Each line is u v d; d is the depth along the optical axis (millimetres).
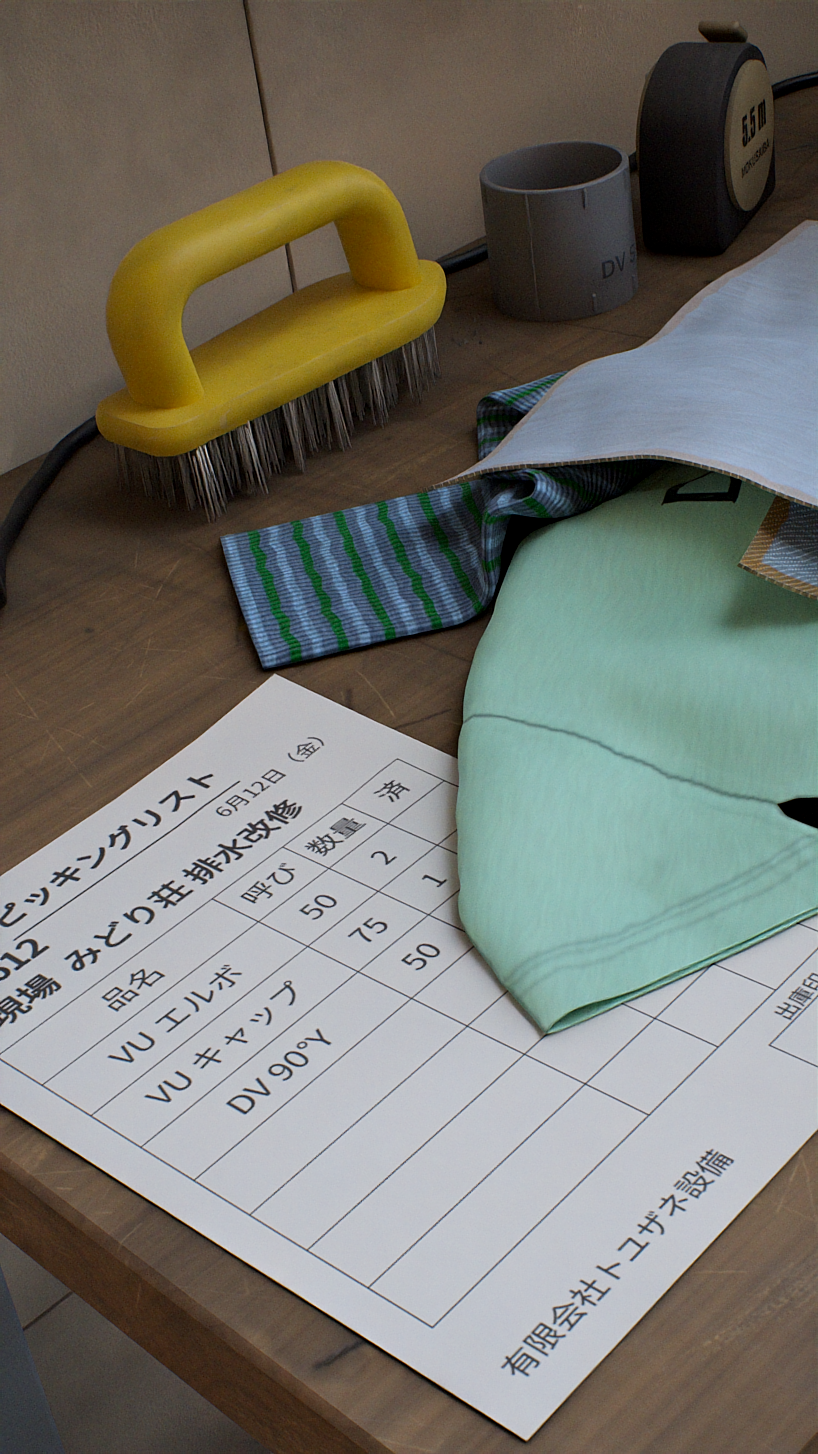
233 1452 982
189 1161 422
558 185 781
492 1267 388
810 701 501
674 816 488
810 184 841
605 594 565
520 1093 426
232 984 466
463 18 805
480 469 605
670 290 768
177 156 729
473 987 455
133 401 655
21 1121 439
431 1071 435
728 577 560
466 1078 432
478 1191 405
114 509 676
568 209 735
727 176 777
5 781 550
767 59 945
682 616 554
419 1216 401
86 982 474
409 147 806
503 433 677
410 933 474
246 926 483
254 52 741
